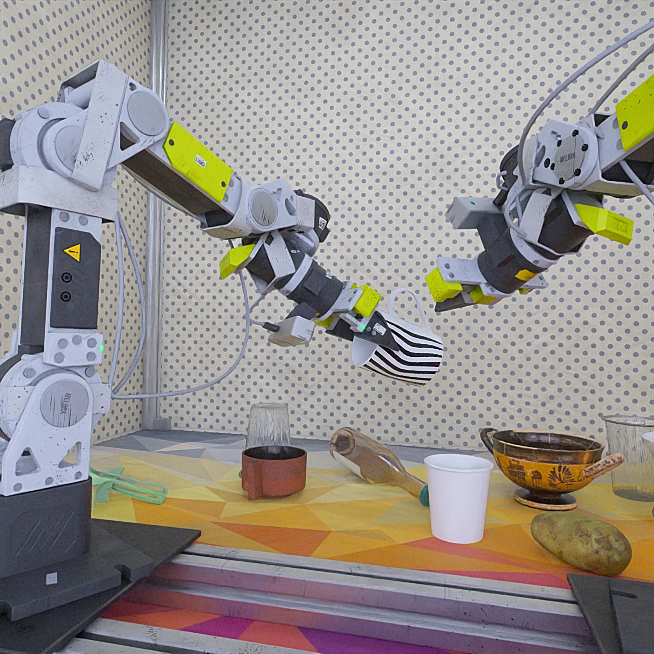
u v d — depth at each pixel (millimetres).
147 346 1249
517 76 1096
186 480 845
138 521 663
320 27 1192
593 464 693
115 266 1143
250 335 1222
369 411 1158
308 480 859
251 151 1226
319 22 1193
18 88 886
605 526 544
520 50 1096
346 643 414
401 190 1147
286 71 1209
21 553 400
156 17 1259
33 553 405
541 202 500
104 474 818
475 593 413
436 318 1128
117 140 452
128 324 1193
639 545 623
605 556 525
